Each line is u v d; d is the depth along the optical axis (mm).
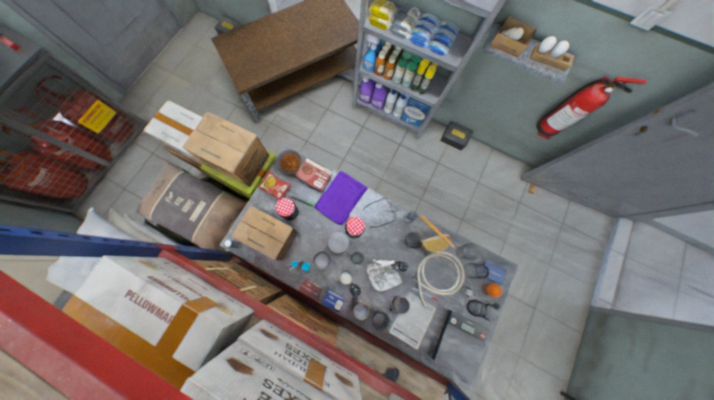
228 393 392
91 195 2172
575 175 1900
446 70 1849
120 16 2101
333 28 2080
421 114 2049
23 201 1768
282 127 2348
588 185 1937
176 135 1424
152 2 2260
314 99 2424
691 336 1394
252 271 1338
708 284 2040
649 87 1340
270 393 444
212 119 1271
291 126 2351
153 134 1425
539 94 1666
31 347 277
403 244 1251
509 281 1213
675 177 1551
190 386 375
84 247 570
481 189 2219
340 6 2137
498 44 1366
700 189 1553
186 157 1607
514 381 1859
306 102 2415
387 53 1771
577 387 1793
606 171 1738
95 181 2151
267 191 1288
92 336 321
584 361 1834
